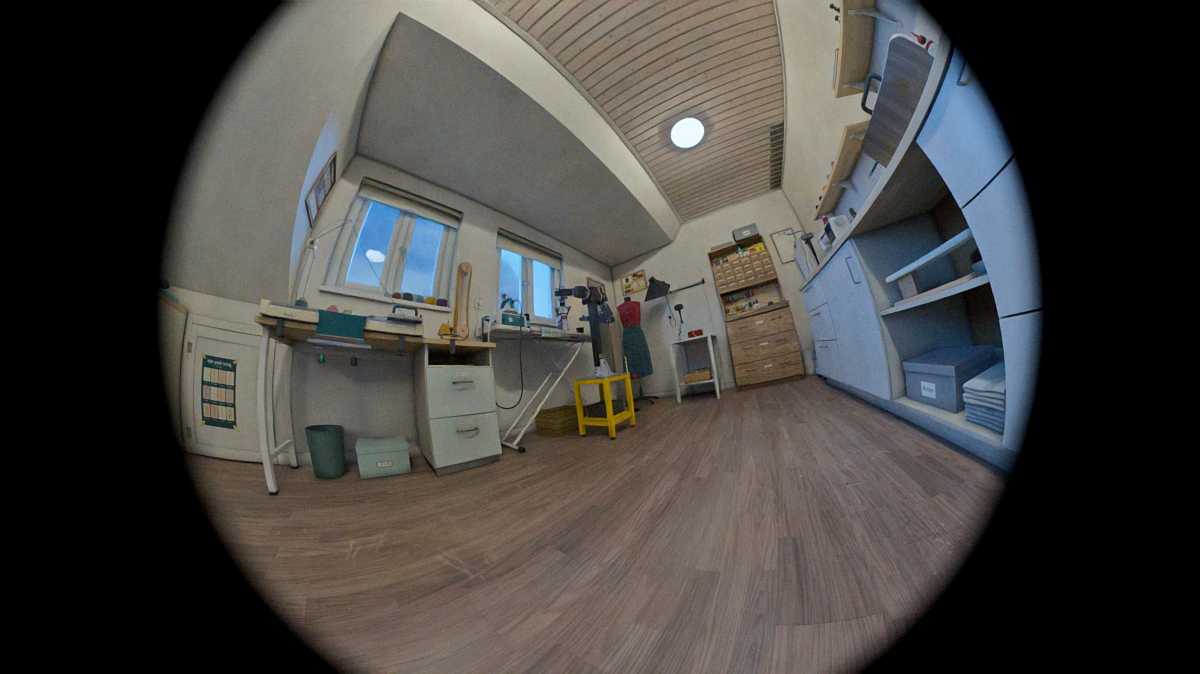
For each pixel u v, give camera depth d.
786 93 1.013
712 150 1.831
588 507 0.627
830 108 0.668
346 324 0.585
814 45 0.402
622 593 0.248
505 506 0.622
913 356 0.373
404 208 1.307
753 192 2.435
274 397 0.372
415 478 0.715
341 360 0.790
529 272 2.442
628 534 0.457
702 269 2.922
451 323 1.511
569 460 1.117
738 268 2.446
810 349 1.934
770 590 0.151
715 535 0.370
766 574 0.192
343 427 0.622
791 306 2.144
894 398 0.409
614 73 1.097
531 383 1.998
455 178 1.559
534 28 0.702
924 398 0.254
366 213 1.084
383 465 0.663
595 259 3.544
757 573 0.205
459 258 1.674
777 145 1.622
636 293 3.517
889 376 0.449
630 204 2.346
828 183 0.980
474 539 0.406
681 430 1.376
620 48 0.904
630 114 1.466
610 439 1.450
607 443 1.368
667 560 0.328
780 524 0.312
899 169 0.213
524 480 0.861
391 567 0.194
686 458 0.919
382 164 1.101
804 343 1.992
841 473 0.357
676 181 2.308
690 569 0.282
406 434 1.007
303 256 0.627
